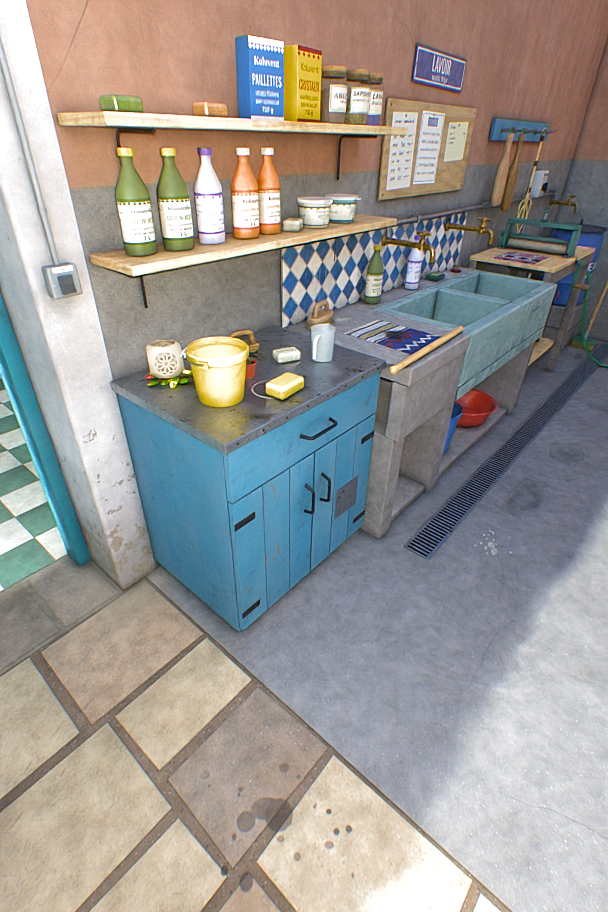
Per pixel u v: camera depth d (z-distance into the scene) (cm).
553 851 115.8
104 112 94.9
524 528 212.7
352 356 160.7
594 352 393.6
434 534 208.0
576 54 306.3
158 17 114.6
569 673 154.8
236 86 136.6
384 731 138.7
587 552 200.8
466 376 201.4
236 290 165.9
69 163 111.9
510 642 164.0
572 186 384.6
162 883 109.8
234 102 138.1
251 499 131.4
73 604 174.8
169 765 130.8
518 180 313.2
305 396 135.2
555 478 244.8
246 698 146.8
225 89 134.5
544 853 115.4
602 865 113.7
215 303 161.0
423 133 210.5
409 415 173.3
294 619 170.6
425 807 123.0
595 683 152.0
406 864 113.4
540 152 322.7
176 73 122.7
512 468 251.7
